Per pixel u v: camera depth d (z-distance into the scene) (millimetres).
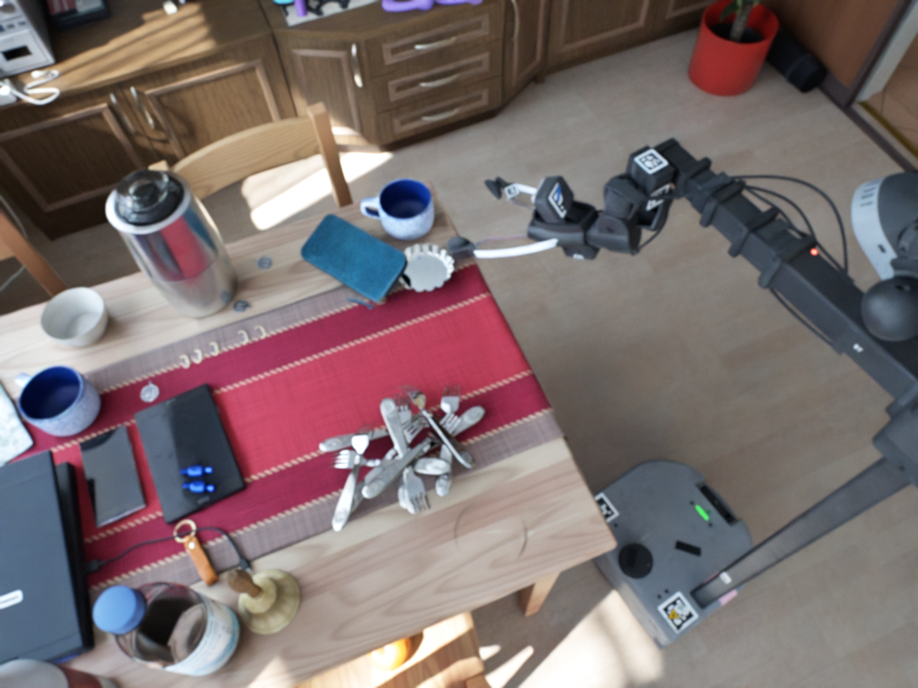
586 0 2274
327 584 927
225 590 927
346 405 1059
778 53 2442
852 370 1896
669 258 2106
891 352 728
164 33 1922
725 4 2401
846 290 769
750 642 1560
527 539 949
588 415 1853
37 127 1870
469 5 1958
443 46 2037
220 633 810
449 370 1084
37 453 956
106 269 2151
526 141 2374
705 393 1875
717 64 2356
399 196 1234
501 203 2237
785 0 2476
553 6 2240
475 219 2207
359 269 1145
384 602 913
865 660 1535
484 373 1080
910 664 1528
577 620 1595
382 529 962
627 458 1788
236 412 1059
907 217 498
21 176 1968
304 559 945
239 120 2111
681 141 2352
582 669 1543
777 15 2535
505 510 970
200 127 2077
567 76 2535
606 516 1553
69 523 952
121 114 1911
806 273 782
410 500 947
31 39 1787
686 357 1932
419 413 1024
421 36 1978
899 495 1718
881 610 1586
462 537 953
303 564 941
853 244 2111
